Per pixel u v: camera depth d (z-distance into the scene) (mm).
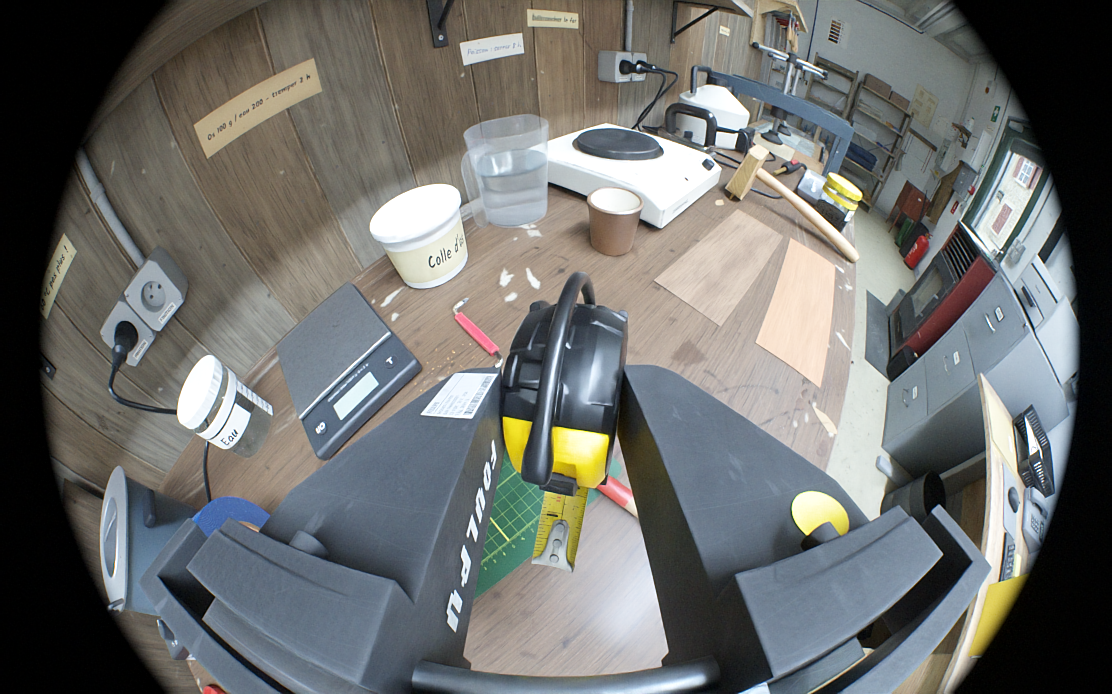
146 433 164
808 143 1467
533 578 196
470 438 60
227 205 206
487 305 355
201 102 102
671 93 763
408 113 337
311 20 143
